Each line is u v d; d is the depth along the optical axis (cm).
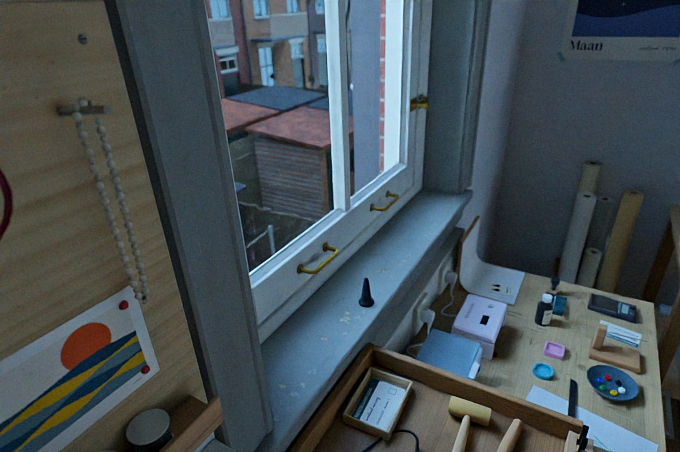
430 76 129.4
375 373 86.0
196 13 38.5
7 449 31.8
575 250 179.6
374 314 88.6
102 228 34.8
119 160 34.9
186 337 45.5
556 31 176.9
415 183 139.8
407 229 120.6
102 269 35.5
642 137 177.5
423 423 76.9
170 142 38.0
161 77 35.9
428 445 73.1
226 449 54.0
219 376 50.7
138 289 35.2
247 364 56.7
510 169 209.8
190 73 39.4
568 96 184.5
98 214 34.3
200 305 45.5
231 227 48.5
